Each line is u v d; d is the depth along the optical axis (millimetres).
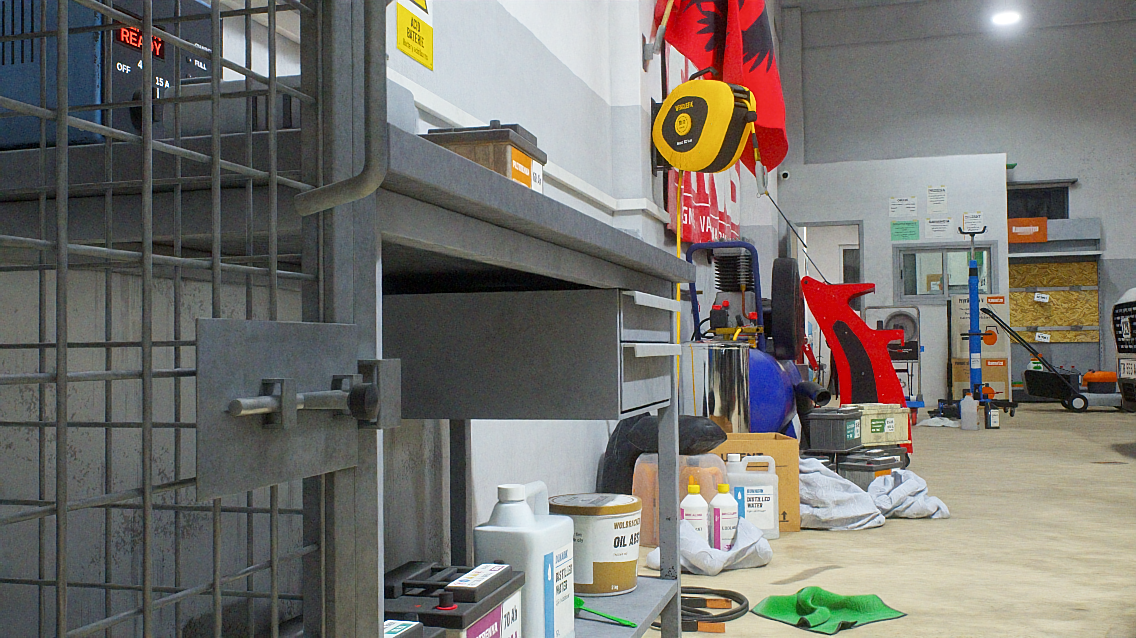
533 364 1898
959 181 11552
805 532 3820
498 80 2953
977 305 10128
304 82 594
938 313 11576
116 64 994
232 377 485
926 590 2894
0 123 1002
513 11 3093
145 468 442
